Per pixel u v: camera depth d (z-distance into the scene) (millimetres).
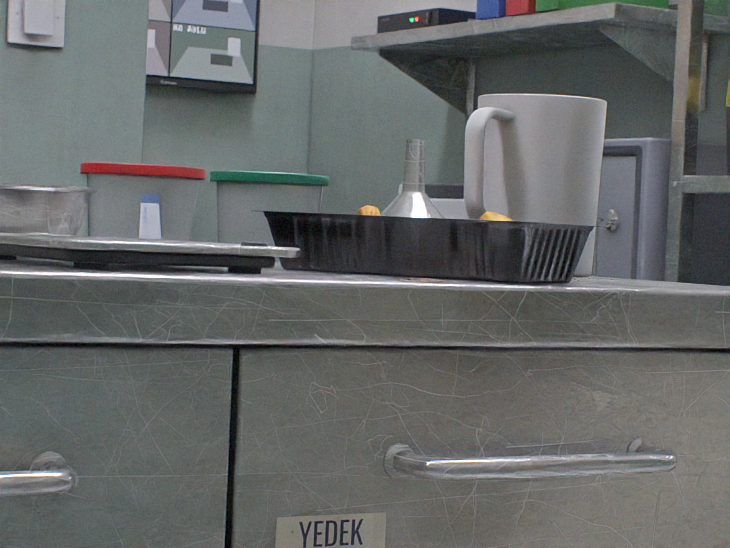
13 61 2668
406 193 1732
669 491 1306
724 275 3380
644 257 3281
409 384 1190
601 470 1213
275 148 4983
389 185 4667
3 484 1000
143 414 1094
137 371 1091
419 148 1733
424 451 1198
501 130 1530
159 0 4717
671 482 1307
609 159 3369
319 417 1156
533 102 1516
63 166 2715
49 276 1031
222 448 1122
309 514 1155
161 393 1099
